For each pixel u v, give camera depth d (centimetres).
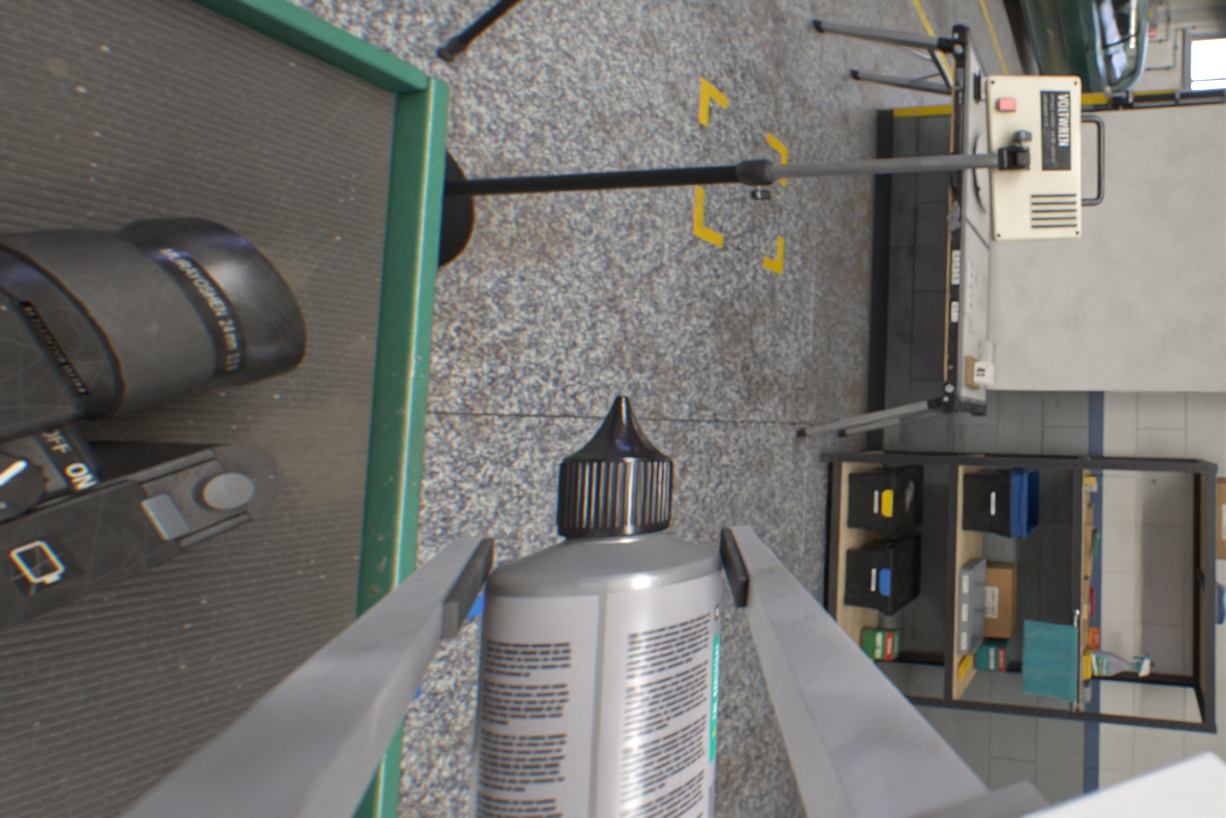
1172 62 1138.8
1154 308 267.0
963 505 256.2
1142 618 281.0
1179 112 270.0
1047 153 91.7
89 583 20.1
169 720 27.8
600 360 151.7
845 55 279.8
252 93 30.2
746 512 210.7
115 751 26.3
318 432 32.8
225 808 5.8
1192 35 1140.0
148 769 27.2
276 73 31.1
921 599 298.2
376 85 35.3
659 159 170.0
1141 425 285.9
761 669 220.4
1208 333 262.7
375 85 35.3
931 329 305.0
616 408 13.5
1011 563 292.0
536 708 11.2
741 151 205.7
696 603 12.9
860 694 8.9
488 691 11.4
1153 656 279.3
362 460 34.7
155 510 21.3
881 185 312.8
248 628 30.3
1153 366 265.6
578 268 145.3
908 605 299.0
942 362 303.1
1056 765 283.5
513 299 130.1
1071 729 283.3
